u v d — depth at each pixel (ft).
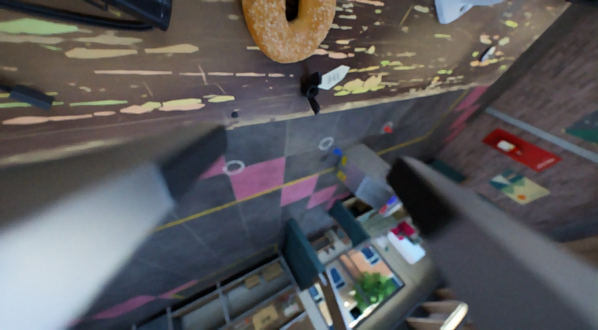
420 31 0.860
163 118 0.603
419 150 11.621
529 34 1.431
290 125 4.334
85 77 0.447
